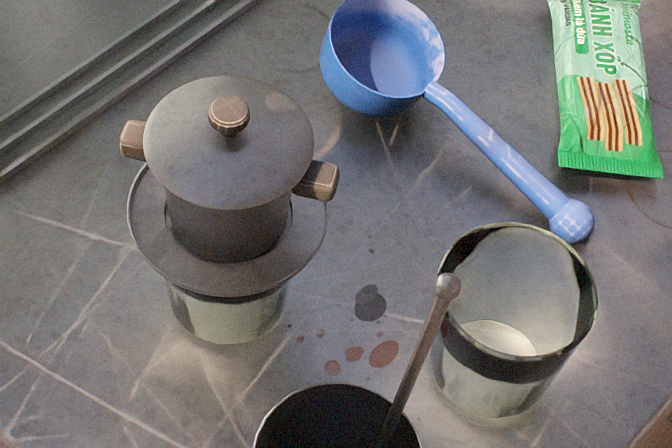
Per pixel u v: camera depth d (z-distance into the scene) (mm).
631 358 654
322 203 591
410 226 692
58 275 656
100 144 709
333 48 693
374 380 635
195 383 626
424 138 729
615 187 719
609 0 787
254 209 534
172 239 572
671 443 1174
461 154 724
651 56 782
